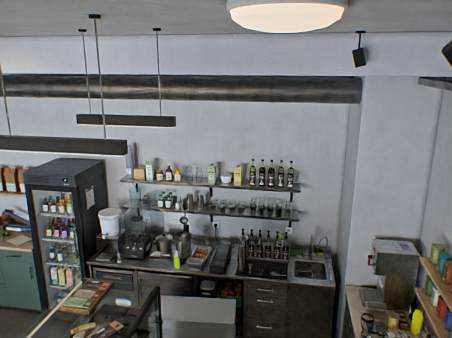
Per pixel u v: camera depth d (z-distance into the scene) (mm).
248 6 969
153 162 4210
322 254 4147
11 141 1563
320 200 4101
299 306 3726
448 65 2248
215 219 4391
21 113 4479
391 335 2836
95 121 2180
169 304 3542
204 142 4164
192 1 1058
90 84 3582
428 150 3117
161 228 4553
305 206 4150
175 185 4101
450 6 1160
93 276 4152
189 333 3358
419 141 3111
